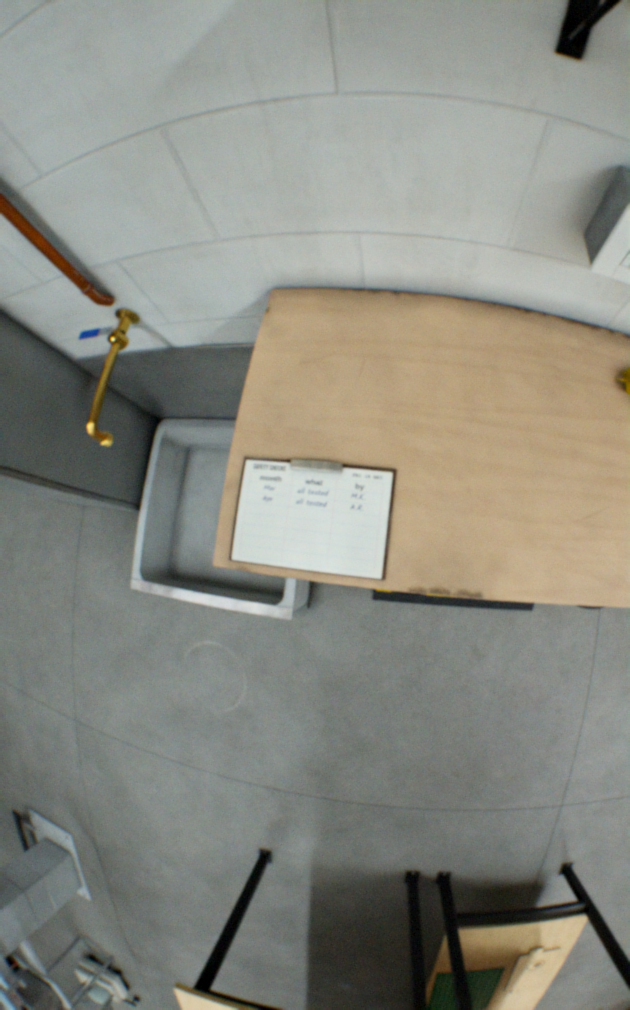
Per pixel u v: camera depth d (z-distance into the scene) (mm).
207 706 1313
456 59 165
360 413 502
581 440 494
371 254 453
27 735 1278
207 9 97
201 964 1086
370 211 373
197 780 1270
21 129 140
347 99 217
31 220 284
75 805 1232
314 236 420
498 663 1322
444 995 826
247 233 409
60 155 203
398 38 148
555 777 1255
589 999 978
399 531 482
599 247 314
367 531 479
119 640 1346
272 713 1310
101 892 1148
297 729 1301
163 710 1309
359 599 1359
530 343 513
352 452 495
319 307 525
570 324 517
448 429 497
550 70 156
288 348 516
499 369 508
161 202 329
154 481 1161
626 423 497
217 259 458
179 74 159
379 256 456
